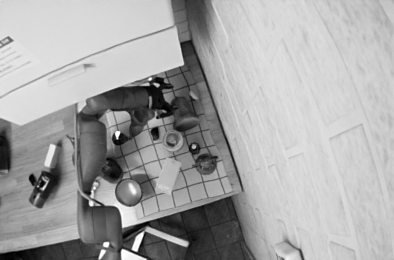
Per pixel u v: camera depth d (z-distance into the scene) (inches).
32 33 14.23
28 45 15.09
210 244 74.06
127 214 41.39
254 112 20.16
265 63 14.10
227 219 75.05
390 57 5.01
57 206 42.06
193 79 44.34
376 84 5.88
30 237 41.33
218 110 41.69
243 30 15.73
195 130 42.99
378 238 7.33
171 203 41.33
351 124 7.90
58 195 42.36
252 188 32.48
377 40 5.25
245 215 50.88
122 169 42.53
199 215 75.59
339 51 7.05
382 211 6.93
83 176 26.08
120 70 22.98
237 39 17.99
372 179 7.21
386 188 6.66
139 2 15.44
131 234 55.93
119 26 17.10
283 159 16.30
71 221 41.56
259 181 26.46
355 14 5.67
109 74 22.97
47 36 15.14
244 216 52.81
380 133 6.28
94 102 27.46
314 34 8.22
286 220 19.74
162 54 22.72
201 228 74.96
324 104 9.27
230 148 42.31
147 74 25.45
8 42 13.87
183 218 75.66
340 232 10.50
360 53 6.11
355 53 6.33
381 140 6.30
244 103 22.77
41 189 38.74
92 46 18.16
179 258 73.86
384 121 5.97
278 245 20.50
